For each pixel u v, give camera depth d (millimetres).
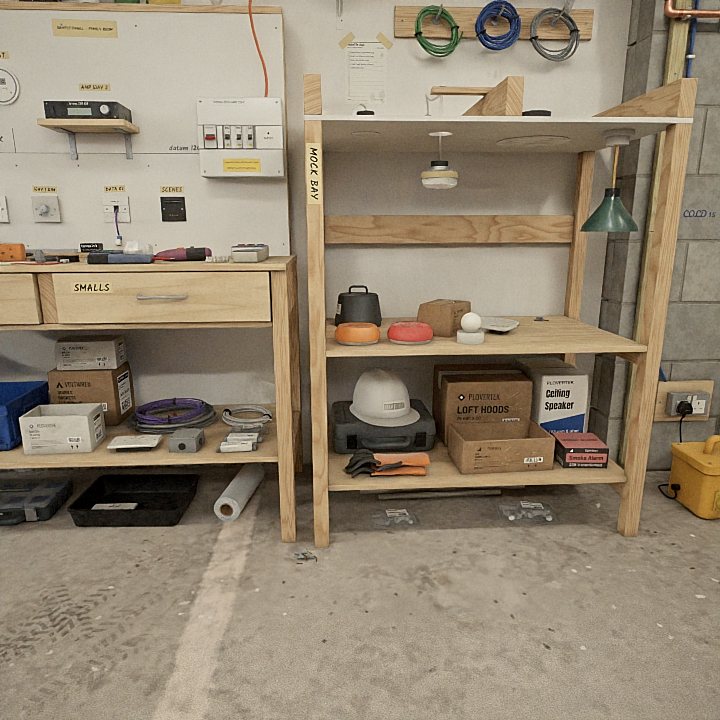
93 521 1790
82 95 1774
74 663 1234
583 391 1915
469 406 1903
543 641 1295
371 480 1685
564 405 1921
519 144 1784
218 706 1121
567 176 2057
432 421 1889
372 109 1962
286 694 1150
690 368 2099
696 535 1740
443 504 1942
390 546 1685
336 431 1864
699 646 1278
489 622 1358
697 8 1784
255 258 1516
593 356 2233
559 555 1636
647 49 1836
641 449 1660
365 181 2020
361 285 1910
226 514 1828
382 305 2134
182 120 1808
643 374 1607
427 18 1886
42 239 1873
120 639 1306
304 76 1361
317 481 1625
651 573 1549
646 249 1955
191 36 1751
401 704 1125
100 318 1497
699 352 2086
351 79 1934
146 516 1783
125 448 1694
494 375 1967
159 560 1618
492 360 2213
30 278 1461
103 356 1892
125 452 1696
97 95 1776
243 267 1484
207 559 1622
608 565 1586
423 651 1266
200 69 1775
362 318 1859
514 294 2153
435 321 1723
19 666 1226
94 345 1882
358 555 1639
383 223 2002
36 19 1715
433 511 1894
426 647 1278
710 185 1938
